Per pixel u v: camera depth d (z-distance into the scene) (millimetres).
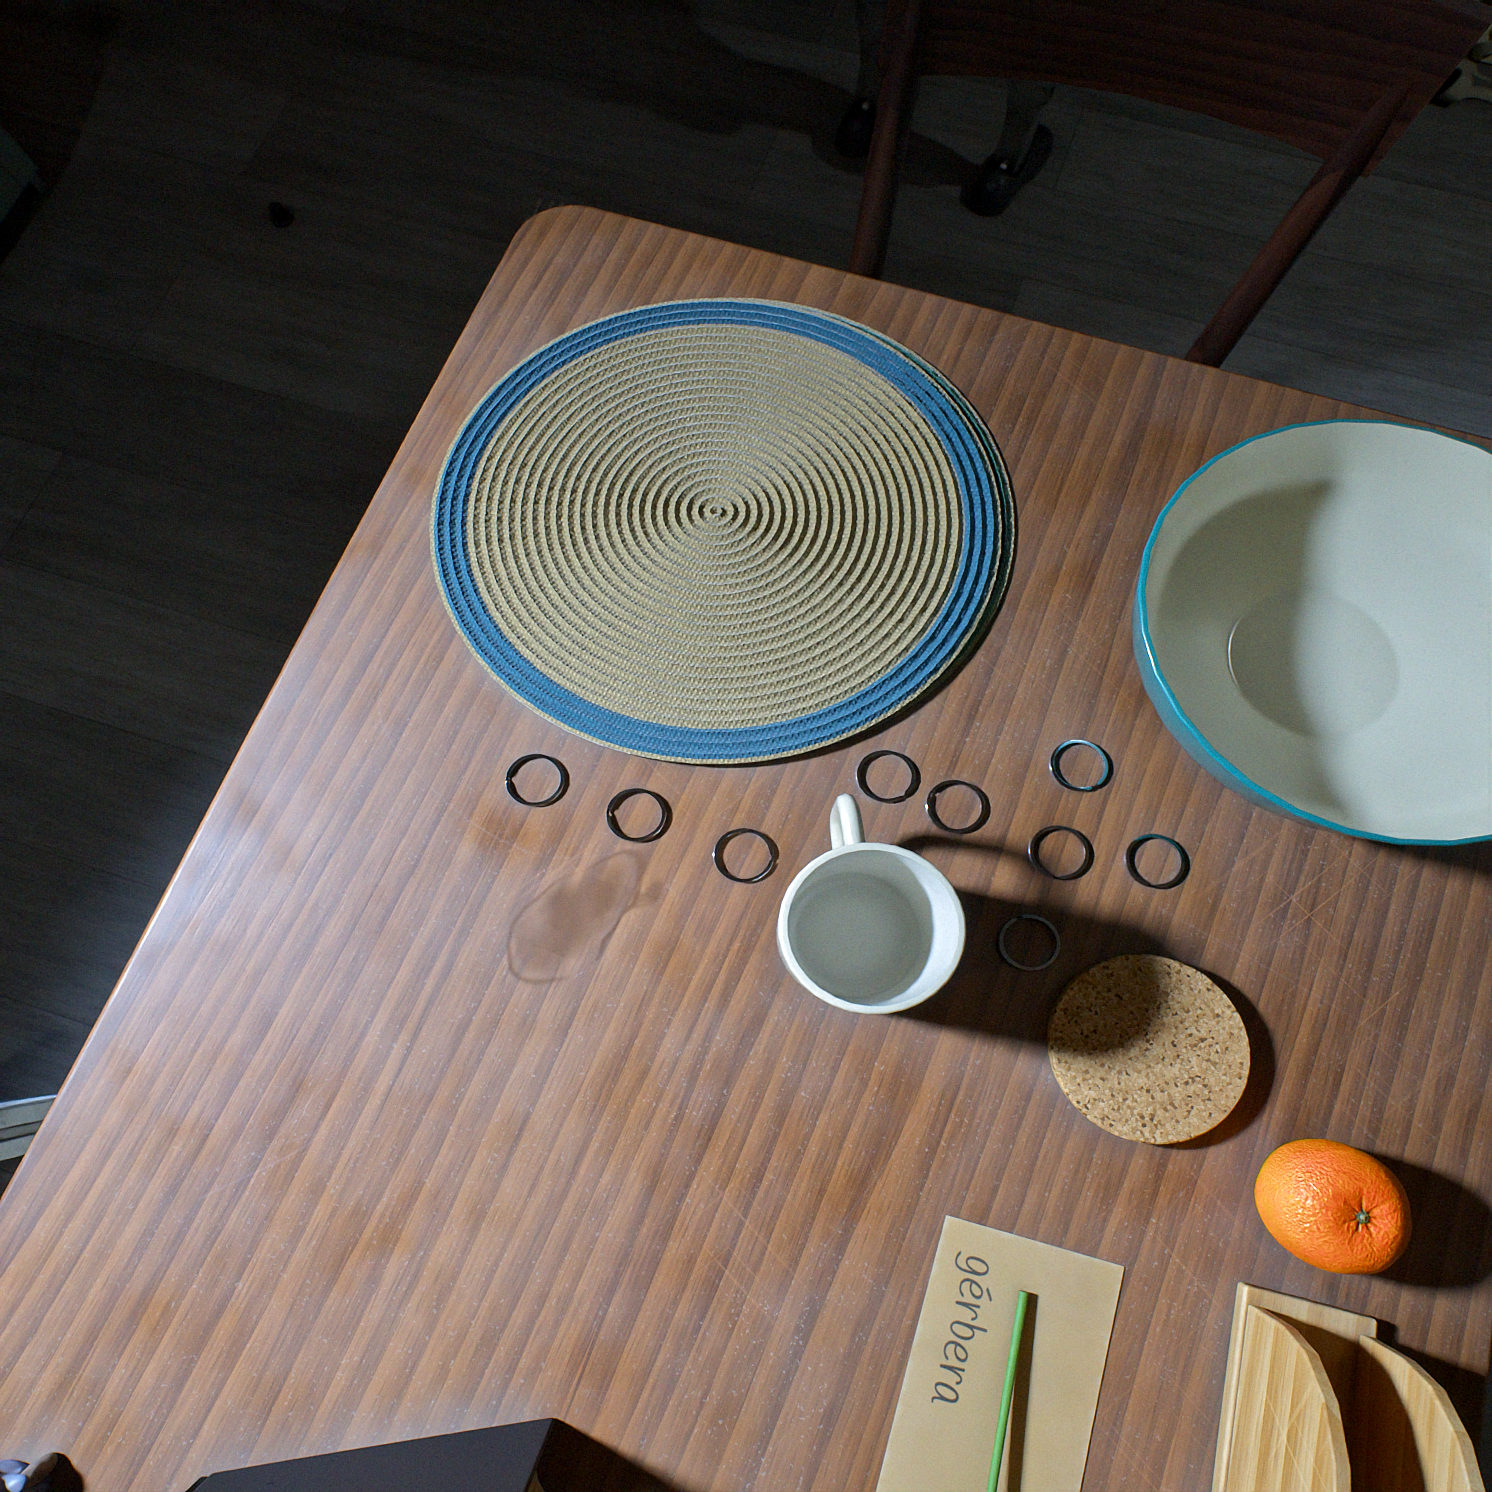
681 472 608
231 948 536
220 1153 508
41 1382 480
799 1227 499
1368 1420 458
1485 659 556
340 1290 491
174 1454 472
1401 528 574
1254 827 555
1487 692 551
